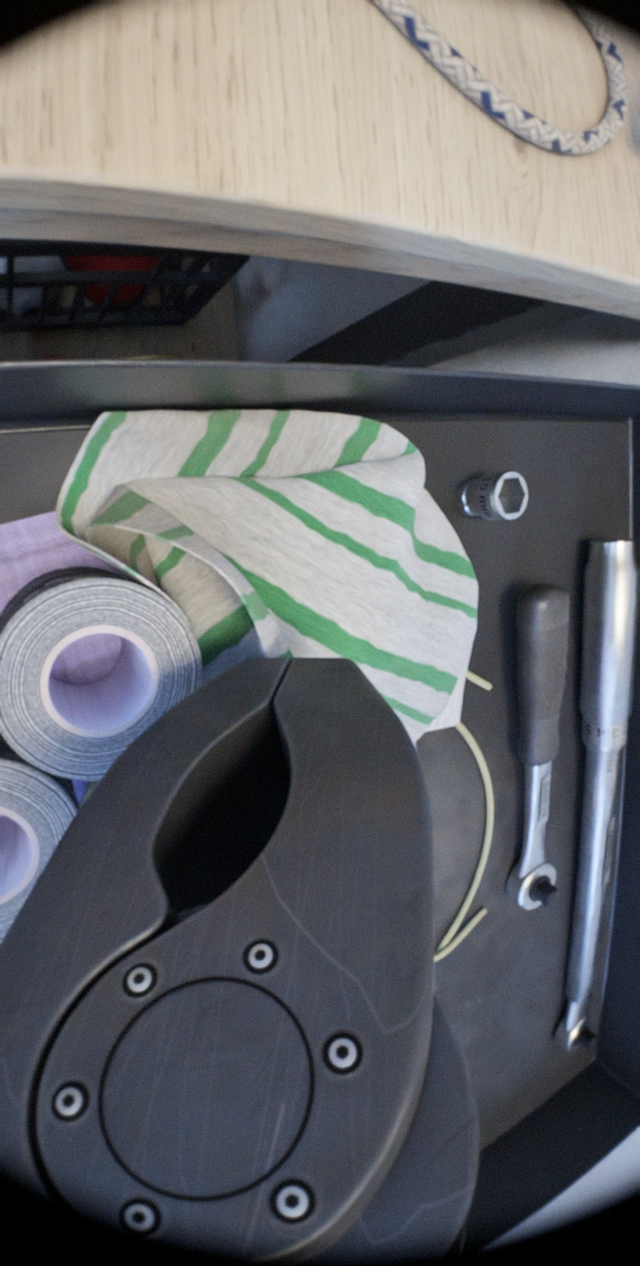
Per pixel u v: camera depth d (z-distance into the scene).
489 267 0.199
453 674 0.246
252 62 0.131
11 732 0.141
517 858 0.333
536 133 0.174
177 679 0.162
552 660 0.281
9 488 0.177
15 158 0.110
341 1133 0.055
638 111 0.210
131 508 0.169
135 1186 0.050
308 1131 0.055
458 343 0.431
